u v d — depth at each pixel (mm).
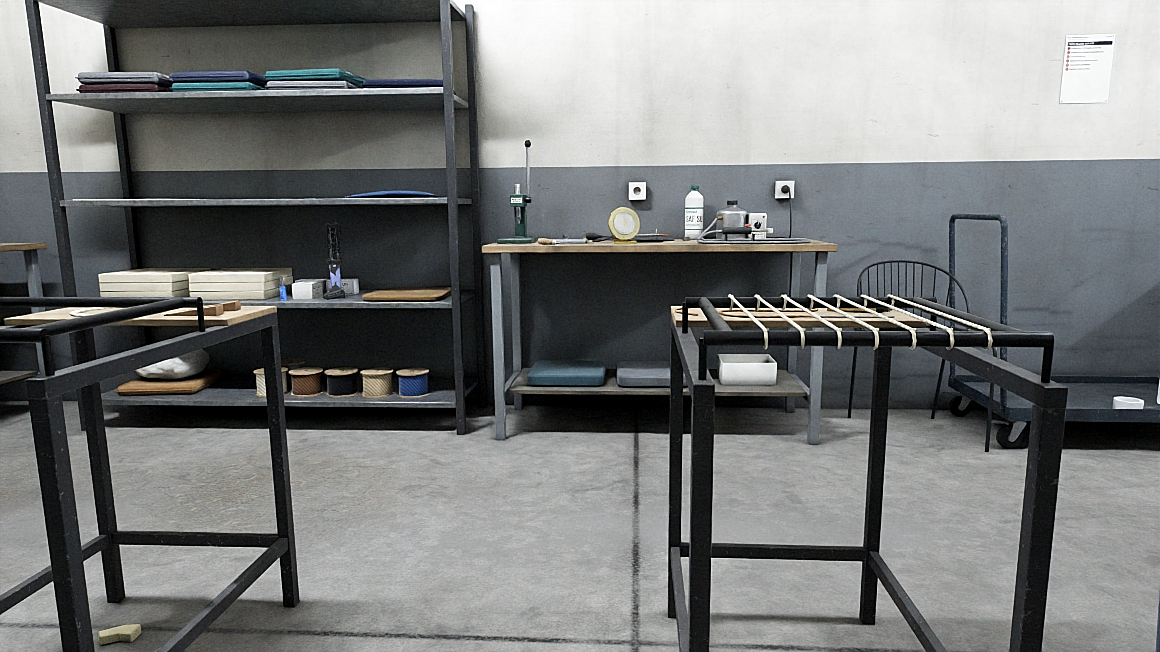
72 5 3230
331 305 3288
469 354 3821
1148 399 3272
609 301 3725
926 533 2313
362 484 2761
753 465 2928
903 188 3538
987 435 3054
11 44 3708
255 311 1711
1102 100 3412
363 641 1760
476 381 3762
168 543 1909
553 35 3527
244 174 3740
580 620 1840
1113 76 3394
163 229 3817
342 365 3877
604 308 3733
